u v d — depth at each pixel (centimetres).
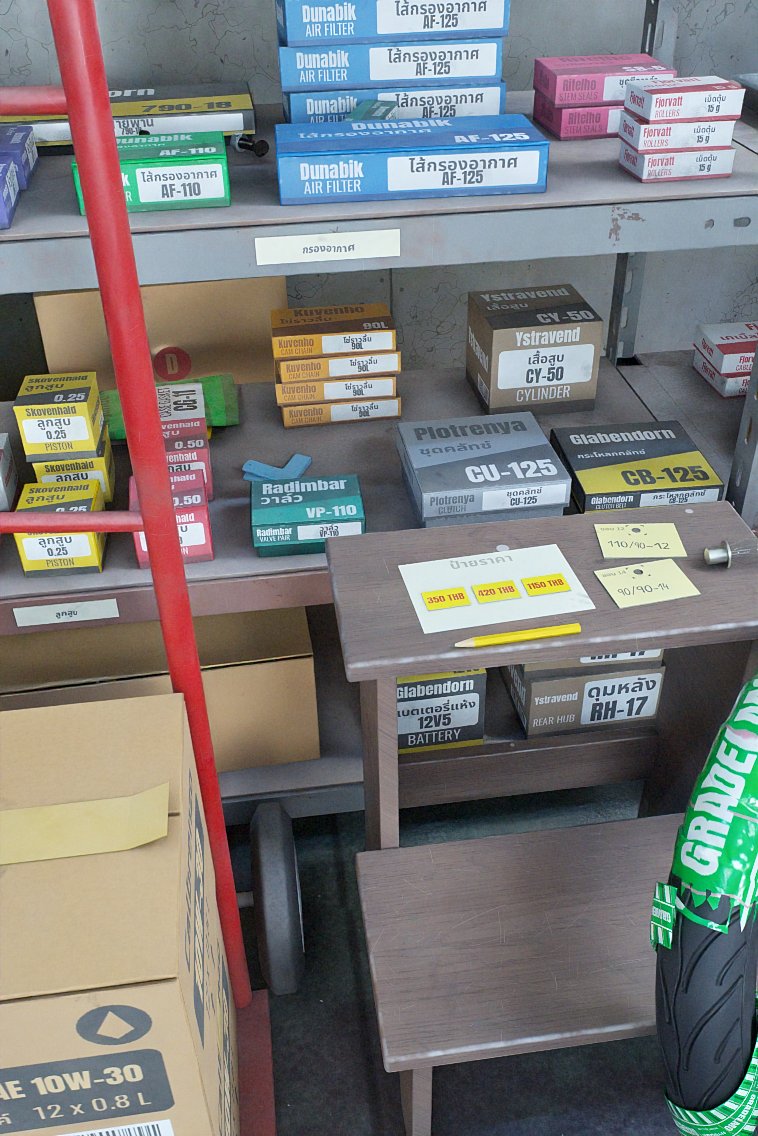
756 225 90.0
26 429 108.1
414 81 105.7
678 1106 78.1
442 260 88.0
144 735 79.7
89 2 55.7
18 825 72.6
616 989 86.5
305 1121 102.8
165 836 71.7
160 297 148.7
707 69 175.2
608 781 117.9
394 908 93.4
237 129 103.4
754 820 73.4
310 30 101.6
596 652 85.5
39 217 86.1
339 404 128.5
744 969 74.0
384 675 83.8
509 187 88.4
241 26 162.2
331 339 123.8
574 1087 105.1
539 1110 103.2
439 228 86.4
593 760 115.6
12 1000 62.9
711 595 89.2
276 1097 104.8
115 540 109.6
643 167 90.0
